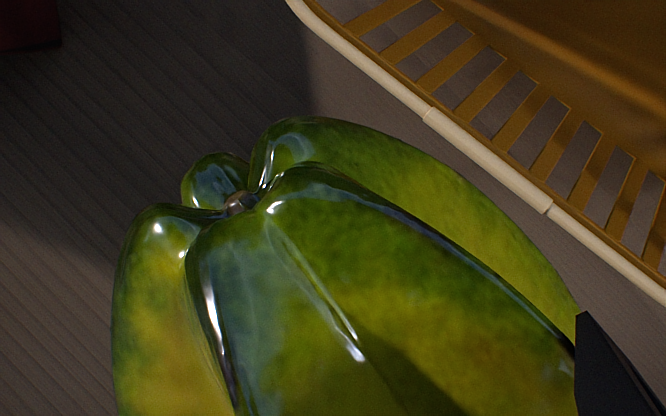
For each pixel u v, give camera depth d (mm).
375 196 162
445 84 390
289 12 396
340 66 396
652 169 371
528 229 393
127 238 175
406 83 313
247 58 402
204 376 173
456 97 390
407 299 163
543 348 162
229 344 156
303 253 163
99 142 416
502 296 161
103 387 431
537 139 388
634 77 376
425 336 165
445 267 161
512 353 163
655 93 375
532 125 387
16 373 437
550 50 378
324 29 311
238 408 155
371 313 164
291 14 396
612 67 376
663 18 371
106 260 423
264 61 401
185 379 175
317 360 162
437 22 361
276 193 164
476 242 189
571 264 392
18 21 387
